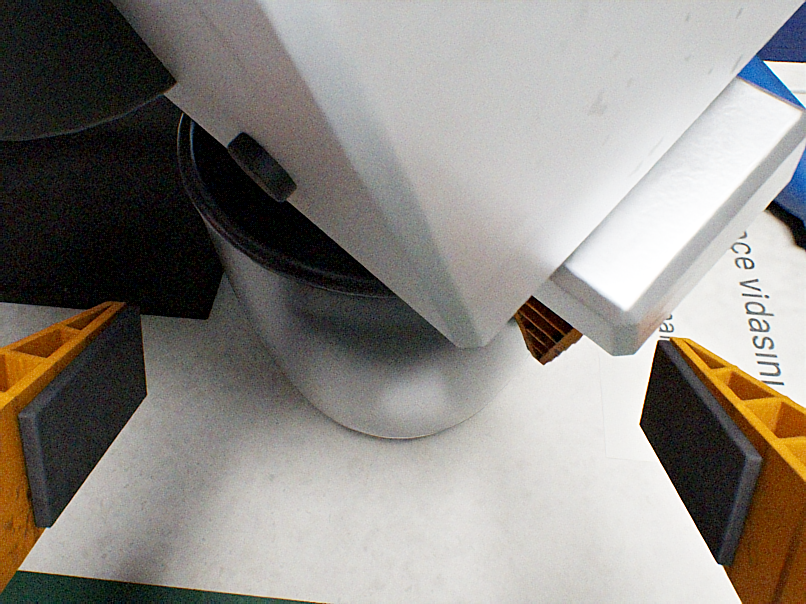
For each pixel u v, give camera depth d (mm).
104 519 183
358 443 196
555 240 54
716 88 59
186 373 209
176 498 187
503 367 149
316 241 198
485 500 187
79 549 179
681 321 222
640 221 65
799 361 213
